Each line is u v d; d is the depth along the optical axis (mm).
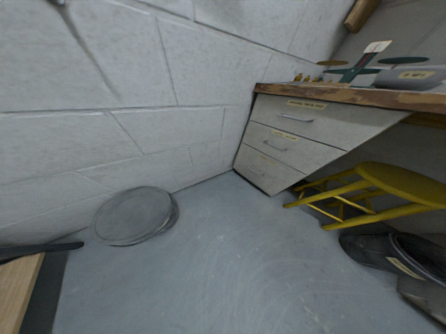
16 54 185
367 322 445
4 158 269
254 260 580
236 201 864
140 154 457
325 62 457
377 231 747
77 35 200
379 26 473
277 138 544
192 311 439
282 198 917
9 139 251
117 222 436
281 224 742
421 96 227
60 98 243
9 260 520
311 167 487
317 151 438
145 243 608
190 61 309
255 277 529
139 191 560
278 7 317
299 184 1066
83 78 239
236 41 330
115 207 485
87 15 191
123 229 418
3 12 159
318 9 377
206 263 558
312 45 478
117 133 353
